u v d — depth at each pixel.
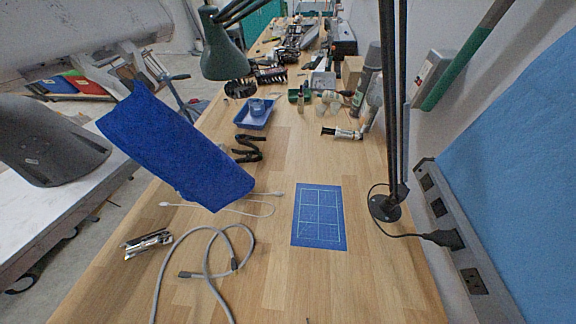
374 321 0.293
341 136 0.576
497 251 0.133
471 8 0.310
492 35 0.271
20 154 0.441
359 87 0.571
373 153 0.541
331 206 0.427
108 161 0.571
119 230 0.405
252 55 1.120
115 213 1.428
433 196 0.327
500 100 0.138
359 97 0.590
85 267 1.178
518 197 0.122
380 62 0.494
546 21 0.209
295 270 0.344
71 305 0.318
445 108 0.354
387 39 0.200
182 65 3.437
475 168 0.154
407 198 0.460
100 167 0.555
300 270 0.344
